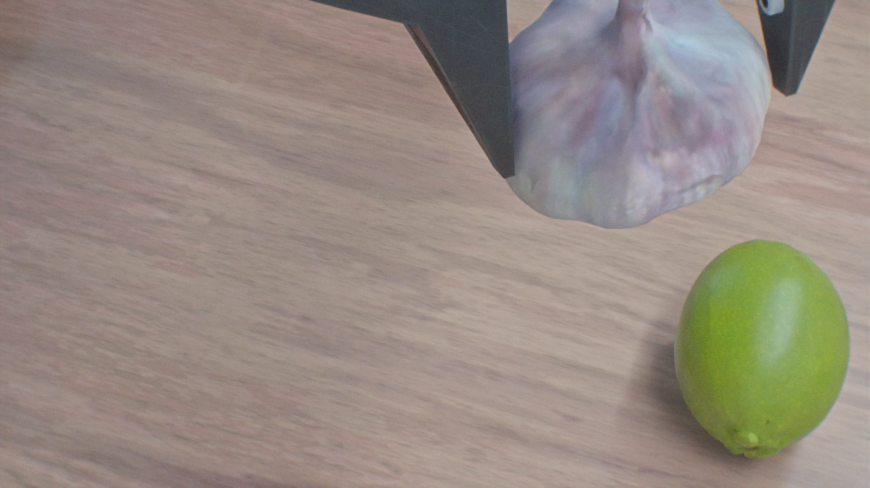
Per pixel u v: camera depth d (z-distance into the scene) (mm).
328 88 700
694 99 346
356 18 721
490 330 635
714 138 349
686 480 598
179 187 674
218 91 701
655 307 638
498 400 618
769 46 371
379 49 711
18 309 645
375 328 636
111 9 728
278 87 701
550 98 353
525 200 366
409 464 605
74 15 727
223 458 608
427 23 326
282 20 722
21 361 632
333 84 701
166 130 690
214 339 635
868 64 701
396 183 673
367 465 605
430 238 658
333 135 687
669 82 346
